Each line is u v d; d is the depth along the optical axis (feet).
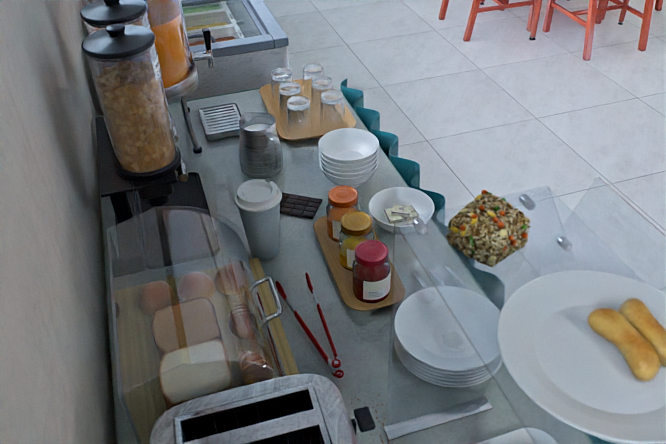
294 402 2.817
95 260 4.324
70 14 6.306
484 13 14.152
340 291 4.047
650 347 1.786
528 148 9.895
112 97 3.627
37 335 2.438
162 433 2.638
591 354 1.869
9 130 2.727
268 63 6.736
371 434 3.328
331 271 4.188
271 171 5.086
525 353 1.859
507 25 13.602
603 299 2.024
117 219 4.424
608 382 1.792
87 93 6.230
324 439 2.591
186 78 5.161
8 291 2.195
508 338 1.882
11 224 2.424
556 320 1.975
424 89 11.487
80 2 7.798
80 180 4.464
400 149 9.981
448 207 8.811
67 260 3.354
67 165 4.049
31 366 2.267
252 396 2.765
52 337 2.664
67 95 4.777
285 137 5.557
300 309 4.029
